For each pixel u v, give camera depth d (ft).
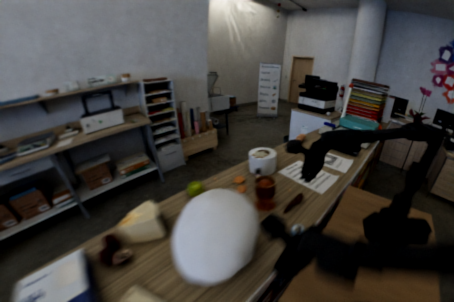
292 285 1.482
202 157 9.172
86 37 3.251
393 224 1.967
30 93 2.337
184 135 8.392
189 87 8.045
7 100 1.733
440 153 8.310
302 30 20.679
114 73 4.700
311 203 2.726
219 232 1.350
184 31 6.458
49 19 2.057
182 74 7.415
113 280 1.089
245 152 10.306
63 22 2.427
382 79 18.358
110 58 4.324
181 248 1.272
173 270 1.425
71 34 2.793
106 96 4.752
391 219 2.040
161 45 5.892
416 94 16.990
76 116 3.929
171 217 2.019
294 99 26.079
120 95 5.255
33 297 0.506
